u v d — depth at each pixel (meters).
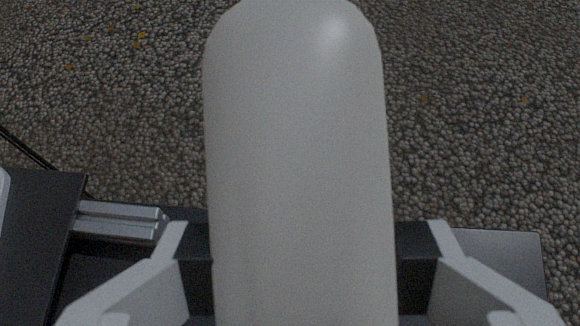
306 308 0.080
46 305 0.296
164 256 0.086
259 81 0.083
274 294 0.081
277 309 0.081
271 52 0.083
